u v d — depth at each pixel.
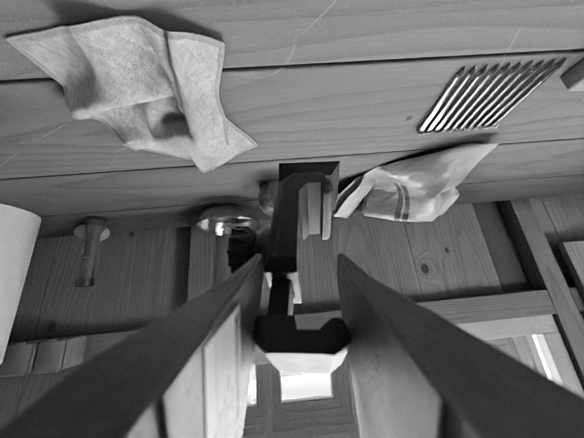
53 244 0.639
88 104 0.194
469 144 0.331
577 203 0.699
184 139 0.225
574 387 0.522
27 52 0.168
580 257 0.589
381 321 0.052
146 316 0.585
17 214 0.413
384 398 0.051
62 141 0.263
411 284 0.618
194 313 0.053
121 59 0.171
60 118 0.231
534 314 0.560
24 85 0.194
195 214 0.531
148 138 0.247
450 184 0.343
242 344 0.070
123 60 0.172
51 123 0.236
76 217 0.483
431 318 0.050
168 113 0.217
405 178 0.369
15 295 0.407
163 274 0.618
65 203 0.416
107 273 0.616
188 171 0.349
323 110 0.253
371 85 0.227
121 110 0.225
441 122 0.282
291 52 0.188
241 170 0.360
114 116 0.230
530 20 0.180
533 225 0.632
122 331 0.544
